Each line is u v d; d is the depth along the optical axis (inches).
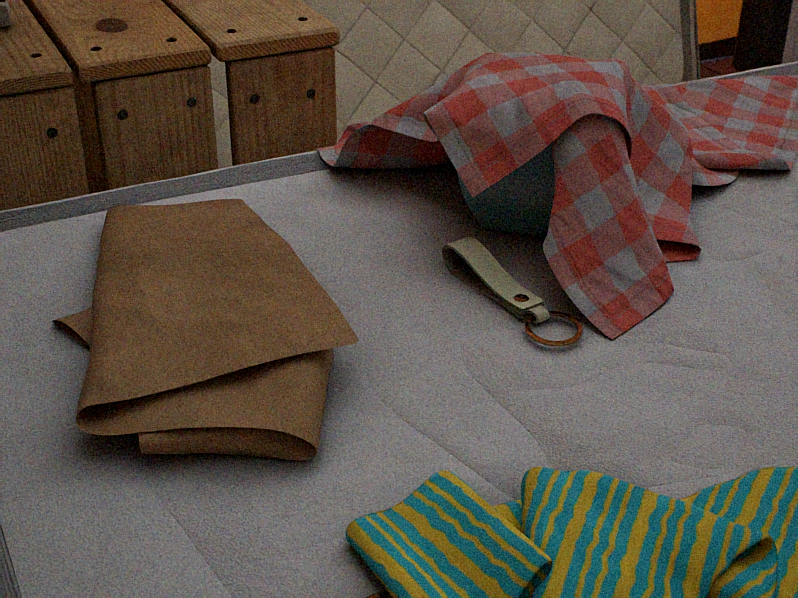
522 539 17.70
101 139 33.98
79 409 20.70
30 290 25.99
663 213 28.02
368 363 23.59
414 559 18.07
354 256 27.23
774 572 18.07
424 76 81.82
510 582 17.24
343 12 78.41
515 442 21.41
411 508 19.14
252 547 19.00
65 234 28.29
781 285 26.48
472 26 82.65
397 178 31.13
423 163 31.24
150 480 20.49
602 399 22.71
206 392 21.40
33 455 21.17
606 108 25.31
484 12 82.77
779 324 25.11
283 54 35.25
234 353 21.78
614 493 19.34
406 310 25.22
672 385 23.10
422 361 23.68
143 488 20.31
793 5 87.83
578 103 25.20
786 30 88.57
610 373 23.44
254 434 20.68
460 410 22.30
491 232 28.28
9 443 21.48
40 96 32.51
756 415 22.13
